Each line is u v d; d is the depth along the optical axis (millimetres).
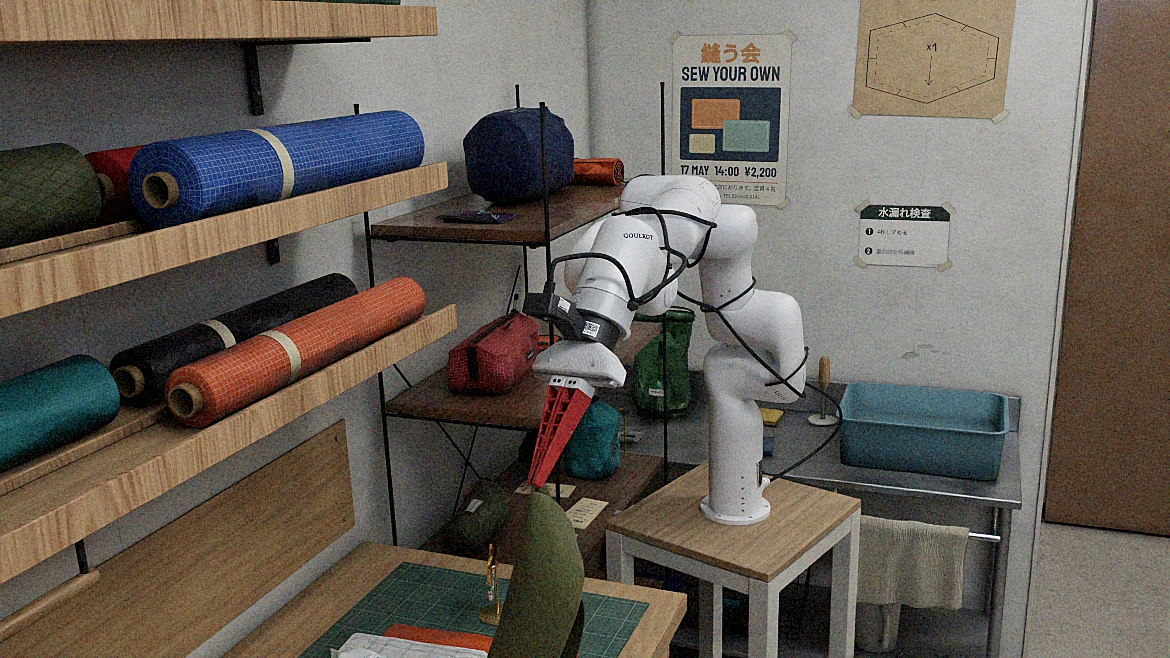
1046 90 2357
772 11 2525
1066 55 2324
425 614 1599
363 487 1847
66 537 933
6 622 928
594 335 1160
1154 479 3517
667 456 2489
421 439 2032
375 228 1751
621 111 2729
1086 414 3540
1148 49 3187
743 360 1743
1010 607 2712
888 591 2289
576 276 1280
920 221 2531
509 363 1862
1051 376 2514
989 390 2582
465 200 1989
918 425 2307
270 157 1193
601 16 2680
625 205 1500
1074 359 3506
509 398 1842
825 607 2759
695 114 2659
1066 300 3473
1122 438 3519
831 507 1866
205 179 1090
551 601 1136
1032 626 3060
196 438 1082
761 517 1819
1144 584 3269
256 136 1199
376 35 1344
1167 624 3048
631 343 2151
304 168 1246
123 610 1326
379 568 1751
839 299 2656
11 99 1126
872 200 2560
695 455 2490
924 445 2316
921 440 2315
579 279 1203
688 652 2987
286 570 1644
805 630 2655
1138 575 3324
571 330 1153
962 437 2279
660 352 2695
